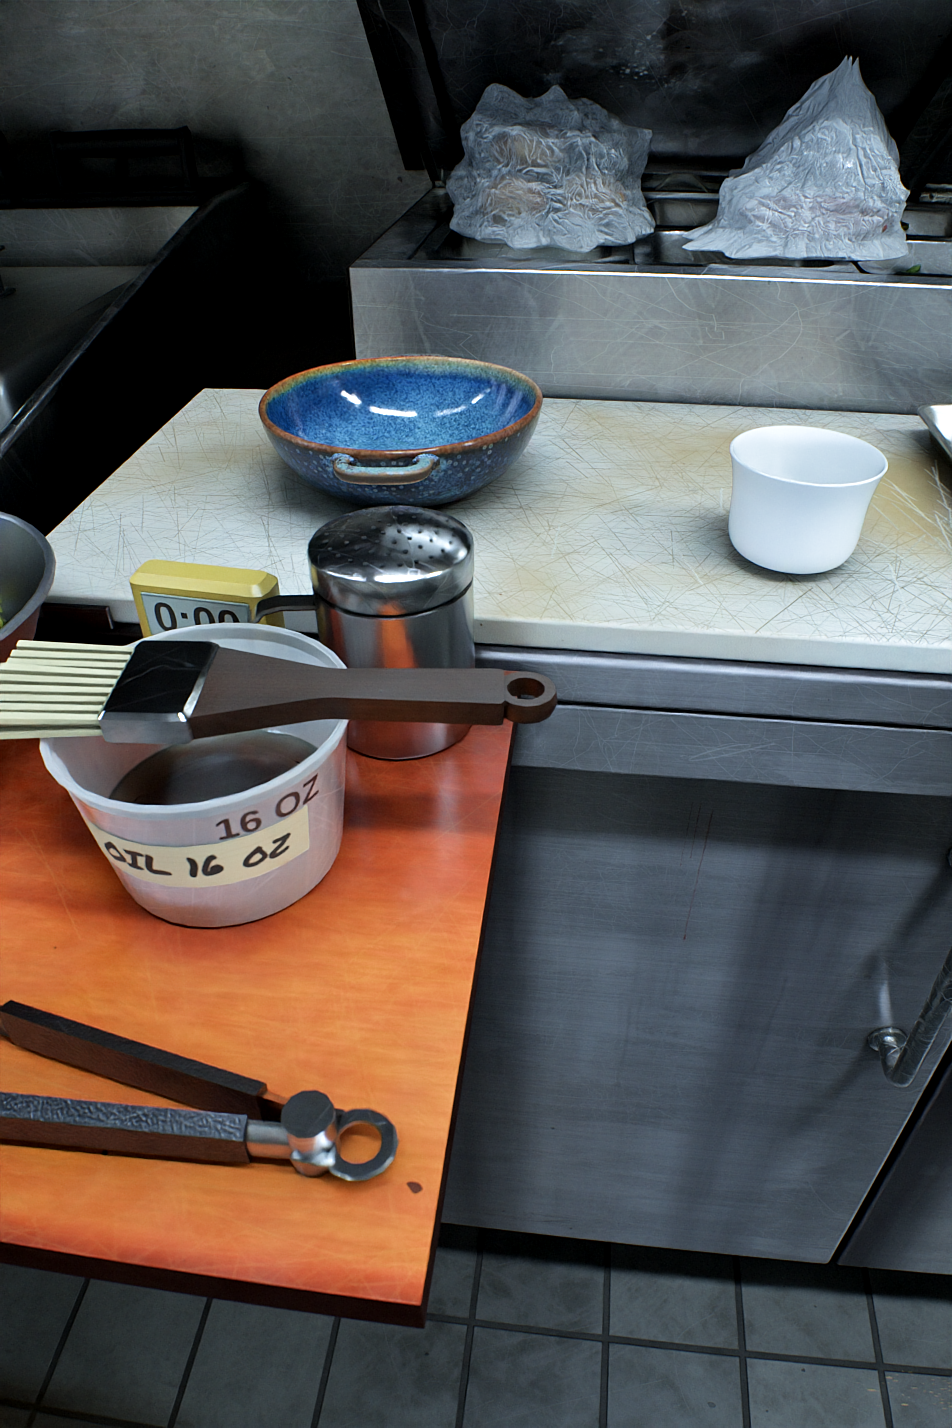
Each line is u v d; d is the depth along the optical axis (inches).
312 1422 38.60
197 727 13.03
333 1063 12.45
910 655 18.79
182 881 13.31
